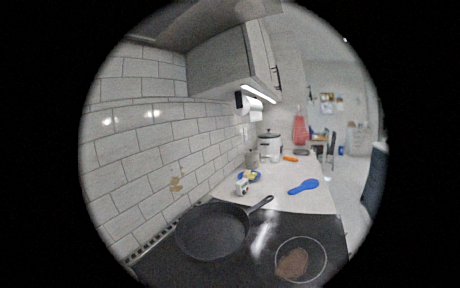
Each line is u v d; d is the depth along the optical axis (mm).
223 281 197
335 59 2172
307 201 438
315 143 2215
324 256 191
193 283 186
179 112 465
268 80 530
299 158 922
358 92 2137
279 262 228
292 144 1176
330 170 2255
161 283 165
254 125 1298
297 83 974
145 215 319
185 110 493
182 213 465
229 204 459
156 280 170
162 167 404
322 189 481
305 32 1437
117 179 247
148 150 351
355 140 2355
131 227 261
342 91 2467
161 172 398
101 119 195
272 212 433
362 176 1589
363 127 2212
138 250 245
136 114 301
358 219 849
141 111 317
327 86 2698
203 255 275
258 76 370
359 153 2345
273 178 695
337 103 2681
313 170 683
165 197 406
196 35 328
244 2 184
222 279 203
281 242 292
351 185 1513
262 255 263
